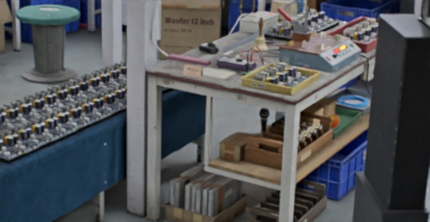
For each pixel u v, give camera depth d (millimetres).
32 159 3679
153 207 4243
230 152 4046
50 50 6268
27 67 6607
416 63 1891
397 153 1956
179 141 4706
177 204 4266
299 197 4414
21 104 4156
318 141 4143
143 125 4153
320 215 4394
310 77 3853
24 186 3678
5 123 3968
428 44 1880
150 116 4106
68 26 7581
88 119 4028
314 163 4051
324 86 3926
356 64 4224
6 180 3559
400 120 1930
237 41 4541
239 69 4028
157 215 4276
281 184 3840
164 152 4594
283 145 3784
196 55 4267
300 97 3717
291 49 4101
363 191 2137
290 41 4164
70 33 7591
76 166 3959
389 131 1980
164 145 4580
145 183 4259
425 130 1944
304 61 4086
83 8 7820
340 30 4675
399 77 1909
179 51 6886
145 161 4220
